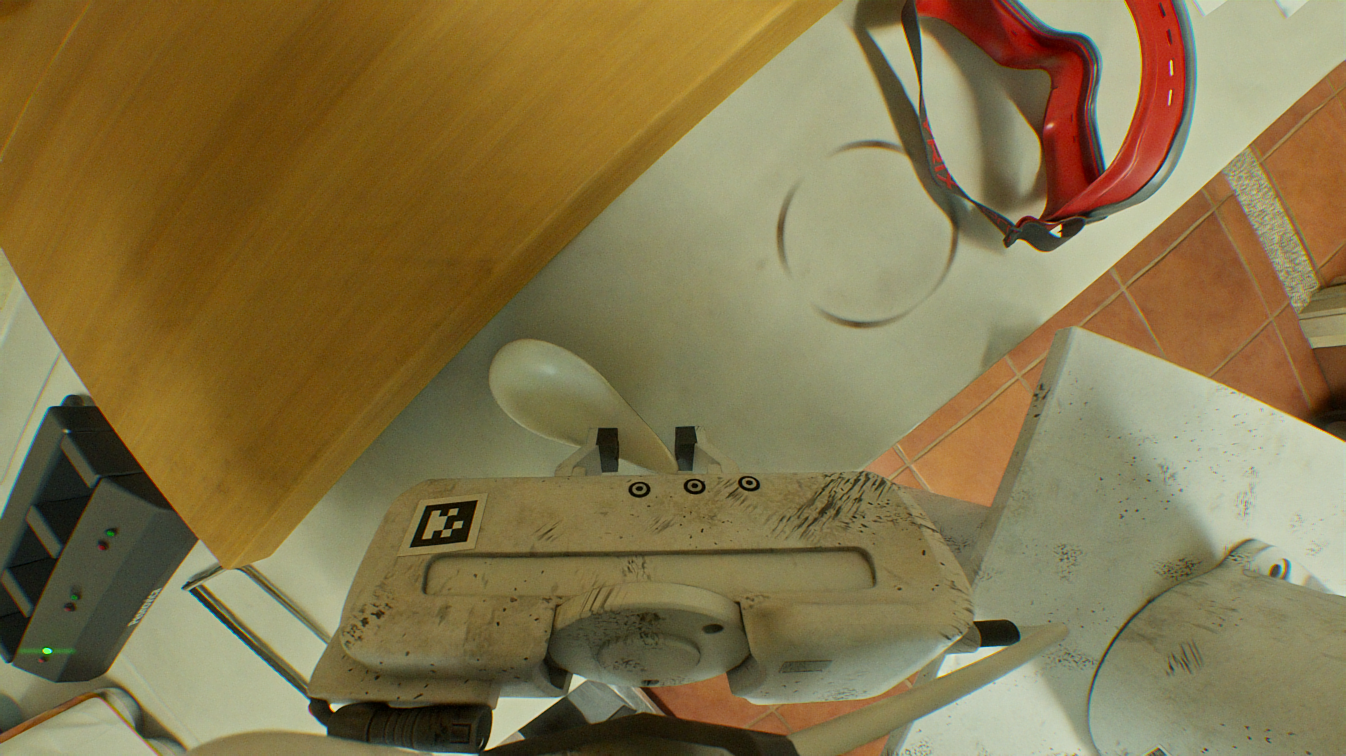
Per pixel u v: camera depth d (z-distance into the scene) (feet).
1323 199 2.856
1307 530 0.577
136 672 0.957
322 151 0.486
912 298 0.685
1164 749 0.540
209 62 0.472
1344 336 2.808
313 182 0.493
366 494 0.813
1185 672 0.533
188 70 0.475
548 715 3.489
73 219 0.521
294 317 0.525
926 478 3.586
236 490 0.575
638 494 0.443
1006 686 0.660
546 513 0.424
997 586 0.632
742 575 0.369
